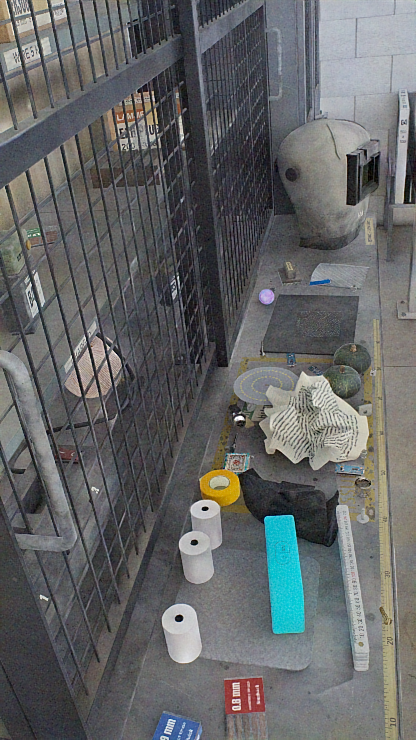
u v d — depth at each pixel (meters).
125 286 0.829
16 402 0.558
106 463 1.034
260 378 1.290
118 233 1.113
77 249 1.070
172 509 1.006
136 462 1.117
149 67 0.867
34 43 0.683
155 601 0.867
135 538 0.919
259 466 1.077
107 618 0.783
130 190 1.309
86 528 0.932
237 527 0.970
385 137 3.970
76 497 0.695
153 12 1.007
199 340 1.325
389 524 0.947
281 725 0.720
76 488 0.979
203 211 1.144
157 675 0.785
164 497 0.984
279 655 0.786
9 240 0.791
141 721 0.740
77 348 0.807
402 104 3.447
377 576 0.872
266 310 1.525
